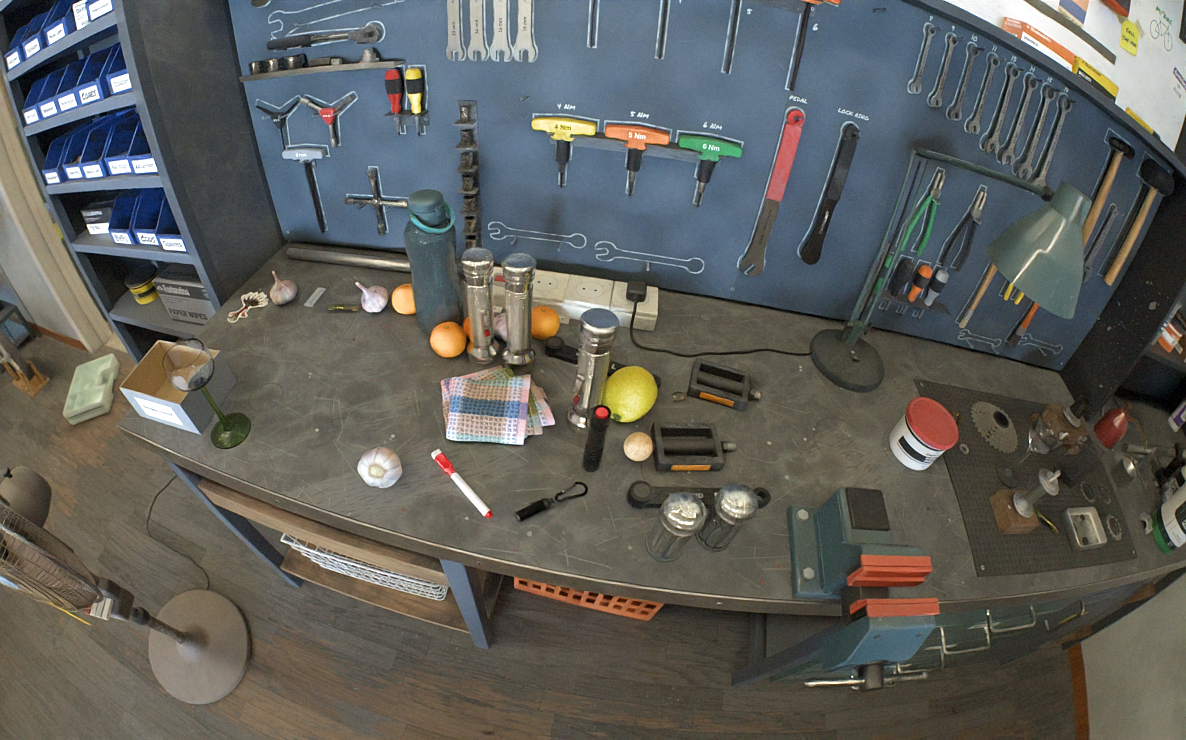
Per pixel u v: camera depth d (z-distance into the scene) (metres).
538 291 0.854
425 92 0.750
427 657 1.105
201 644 0.997
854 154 0.640
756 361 0.782
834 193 0.676
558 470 0.625
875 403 0.704
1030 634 0.613
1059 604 0.452
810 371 0.764
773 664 0.849
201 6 0.610
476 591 0.787
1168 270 0.374
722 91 0.642
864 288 0.711
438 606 1.070
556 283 0.872
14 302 1.940
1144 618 0.465
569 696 1.033
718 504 0.486
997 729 0.689
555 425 0.681
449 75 0.722
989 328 0.750
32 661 0.806
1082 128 0.416
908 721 0.828
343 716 0.957
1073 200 0.249
